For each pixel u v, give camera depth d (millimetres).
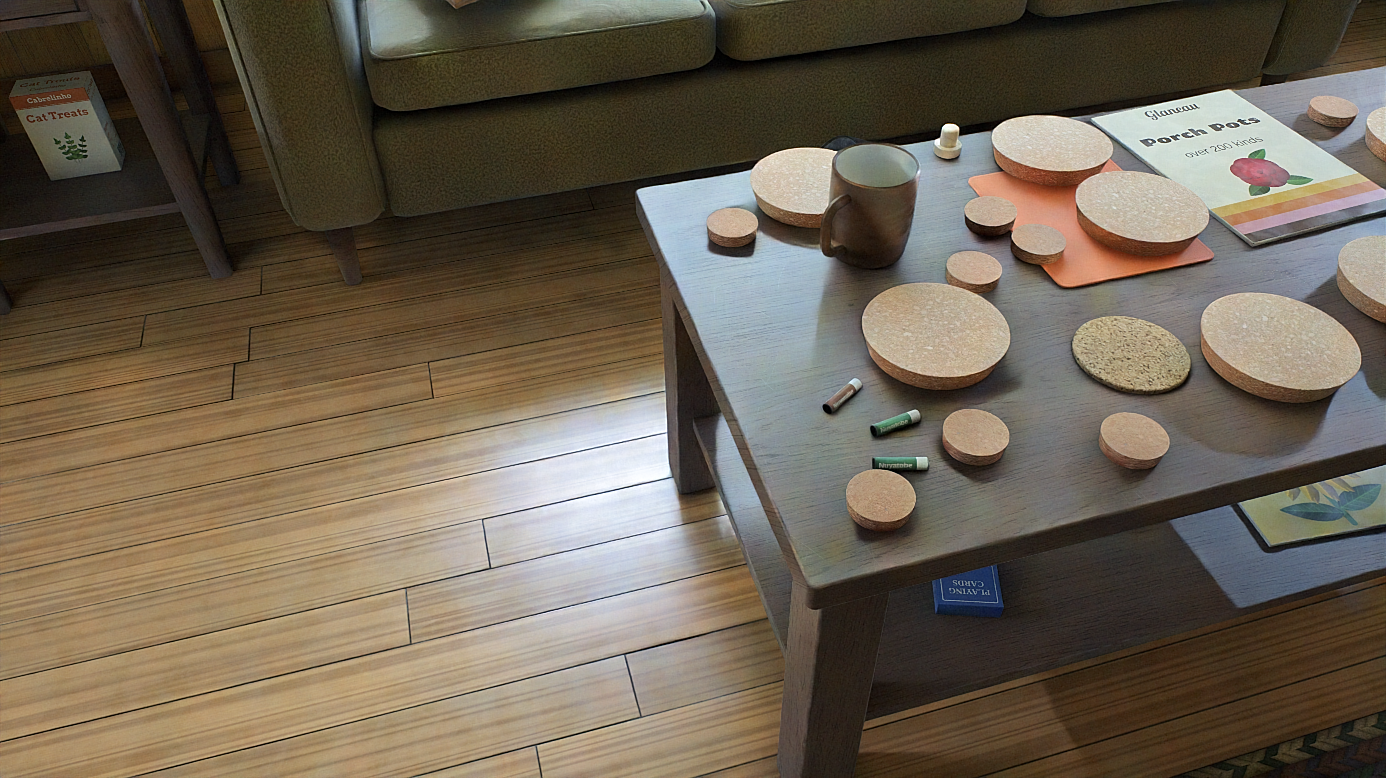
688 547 1303
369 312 1658
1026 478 810
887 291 949
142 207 1619
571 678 1170
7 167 1714
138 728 1133
